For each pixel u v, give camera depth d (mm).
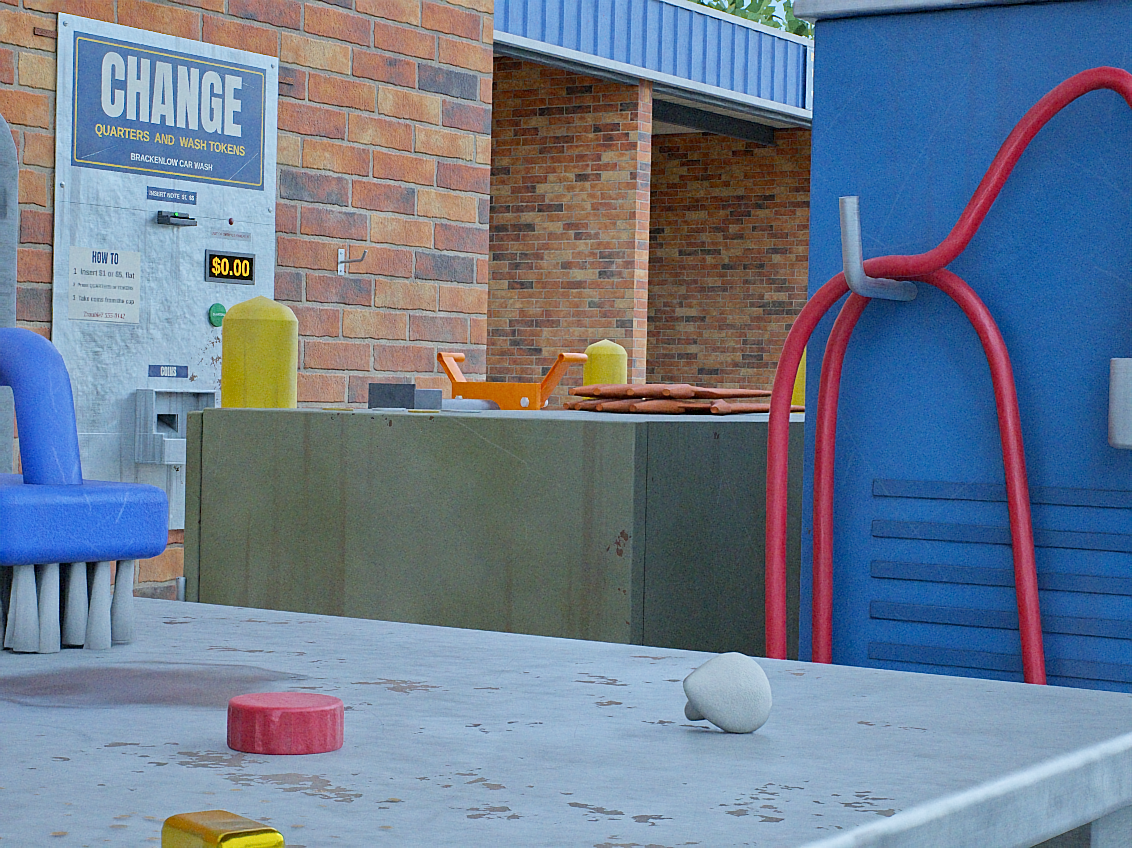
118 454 4571
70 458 700
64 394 703
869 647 1362
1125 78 1233
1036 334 1304
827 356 1353
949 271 1314
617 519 1535
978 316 1300
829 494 1359
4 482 704
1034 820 518
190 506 1756
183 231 4713
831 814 454
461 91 5537
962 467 1330
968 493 1326
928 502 1342
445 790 471
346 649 717
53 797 453
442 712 583
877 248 1361
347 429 1666
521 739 541
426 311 5443
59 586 726
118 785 468
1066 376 1294
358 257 5216
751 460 1668
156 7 4635
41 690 603
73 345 4458
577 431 1553
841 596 1374
